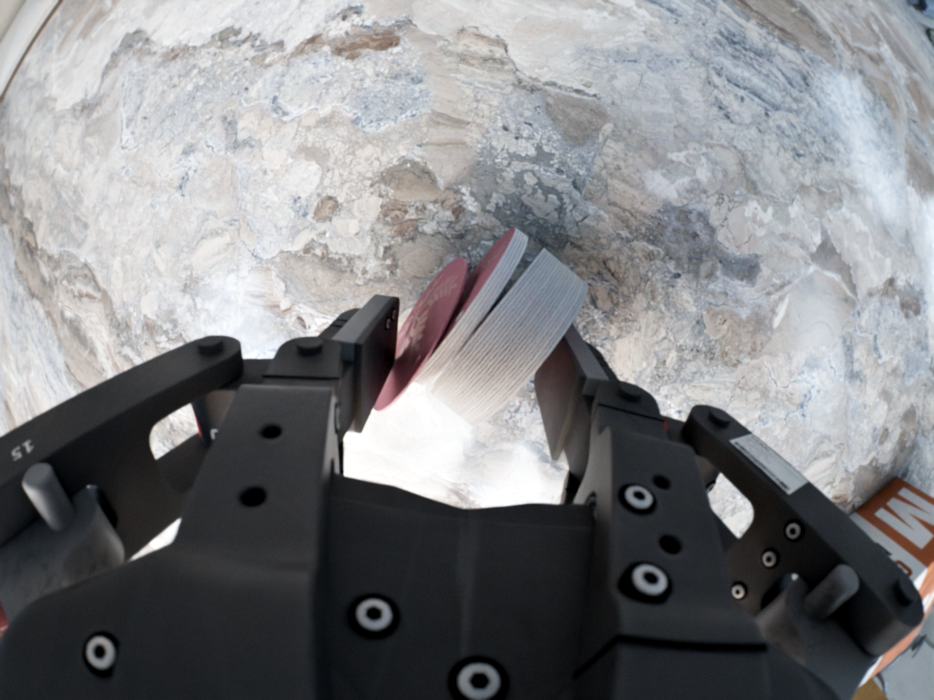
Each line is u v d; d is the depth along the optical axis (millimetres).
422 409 134
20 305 169
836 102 94
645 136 112
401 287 129
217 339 56
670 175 114
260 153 128
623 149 114
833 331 112
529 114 116
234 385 55
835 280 109
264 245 133
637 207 117
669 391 124
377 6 114
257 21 118
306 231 130
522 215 122
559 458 79
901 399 109
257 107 125
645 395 64
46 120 142
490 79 115
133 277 143
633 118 112
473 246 125
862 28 77
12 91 148
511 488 135
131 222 139
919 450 109
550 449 81
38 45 135
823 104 96
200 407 54
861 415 114
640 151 114
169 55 124
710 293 118
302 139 125
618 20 105
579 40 109
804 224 108
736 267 115
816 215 106
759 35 96
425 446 136
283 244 132
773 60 97
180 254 138
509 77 114
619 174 116
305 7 116
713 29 99
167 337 144
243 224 132
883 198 97
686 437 59
